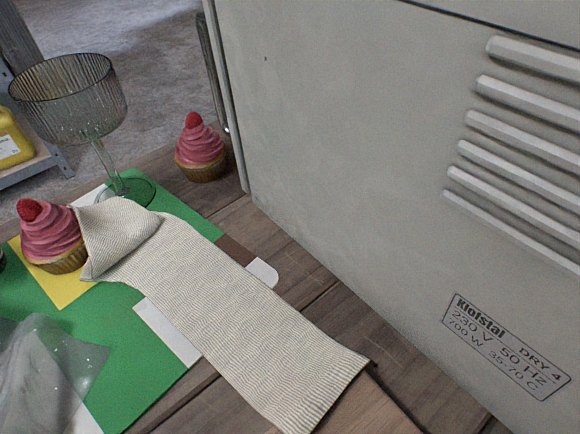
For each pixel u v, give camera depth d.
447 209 0.197
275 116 0.284
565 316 0.173
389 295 0.289
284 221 0.375
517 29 0.129
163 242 0.393
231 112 0.348
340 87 0.212
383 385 0.296
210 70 0.359
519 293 0.188
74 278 0.378
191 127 0.435
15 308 0.359
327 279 0.364
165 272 0.373
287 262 0.381
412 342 0.299
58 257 0.360
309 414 0.264
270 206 0.383
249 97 0.300
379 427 0.262
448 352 0.266
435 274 0.232
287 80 0.248
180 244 0.392
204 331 0.328
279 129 0.290
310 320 0.337
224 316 0.336
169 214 0.427
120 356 0.320
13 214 1.613
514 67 0.136
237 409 0.291
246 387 0.299
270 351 0.317
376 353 0.313
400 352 0.313
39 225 0.349
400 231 0.237
